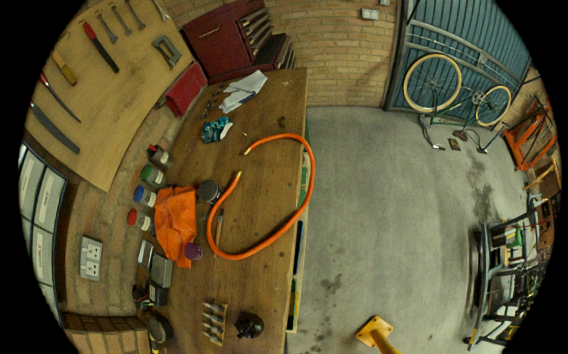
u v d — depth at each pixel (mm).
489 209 874
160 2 290
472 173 1097
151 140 557
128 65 321
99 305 185
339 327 885
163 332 268
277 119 596
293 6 834
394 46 978
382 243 1107
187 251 396
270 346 281
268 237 416
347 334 842
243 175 514
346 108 1764
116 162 372
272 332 300
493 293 389
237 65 771
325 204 1339
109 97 290
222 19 504
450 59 636
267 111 628
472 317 481
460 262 816
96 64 179
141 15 247
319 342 850
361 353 727
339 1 738
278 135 540
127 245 414
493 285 429
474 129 1290
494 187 927
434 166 1256
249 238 423
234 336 302
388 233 1128
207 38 592
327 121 1721
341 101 1735
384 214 1199
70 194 187
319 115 1781
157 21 346
